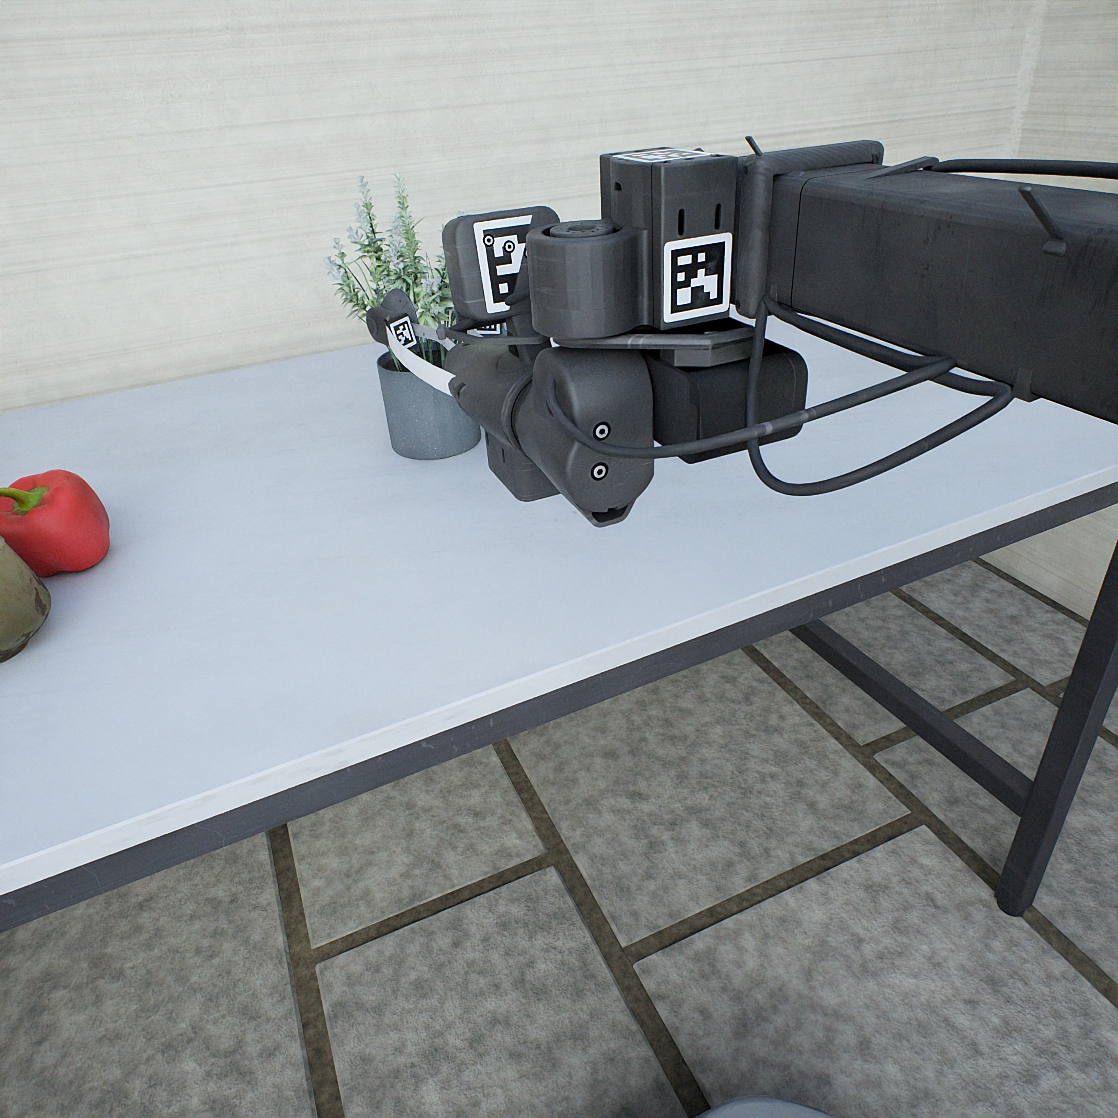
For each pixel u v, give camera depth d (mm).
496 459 434
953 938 1118
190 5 976
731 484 706
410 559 632
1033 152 1541
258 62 1029
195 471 794
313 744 467
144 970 1147
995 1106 943
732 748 1439
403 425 769
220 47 1007
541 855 1279
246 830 476
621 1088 982
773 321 1096
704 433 319
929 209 240
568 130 1224
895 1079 973
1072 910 1143
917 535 619
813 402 851
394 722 478
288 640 552
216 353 1166
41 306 1054
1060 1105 940
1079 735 953
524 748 1468
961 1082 966
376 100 1102
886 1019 1032
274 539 671
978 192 244
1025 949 1099
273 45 1028
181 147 1037
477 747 528
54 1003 1113
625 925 1163
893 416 809
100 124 993
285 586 610
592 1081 990
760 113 1338
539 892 1216
